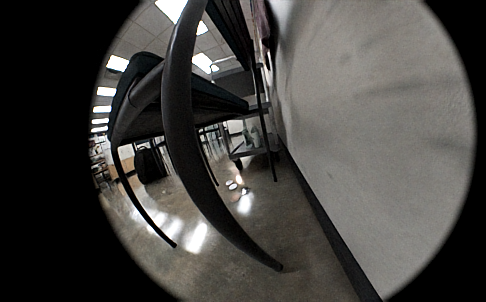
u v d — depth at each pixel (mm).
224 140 572
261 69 529
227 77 517
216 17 75
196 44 1171
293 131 371
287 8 99
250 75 597
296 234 191
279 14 144
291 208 298
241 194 408
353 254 59
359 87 61
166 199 272
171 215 184
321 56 93
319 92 129
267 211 297
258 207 321
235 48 194
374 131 57
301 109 226
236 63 2778
